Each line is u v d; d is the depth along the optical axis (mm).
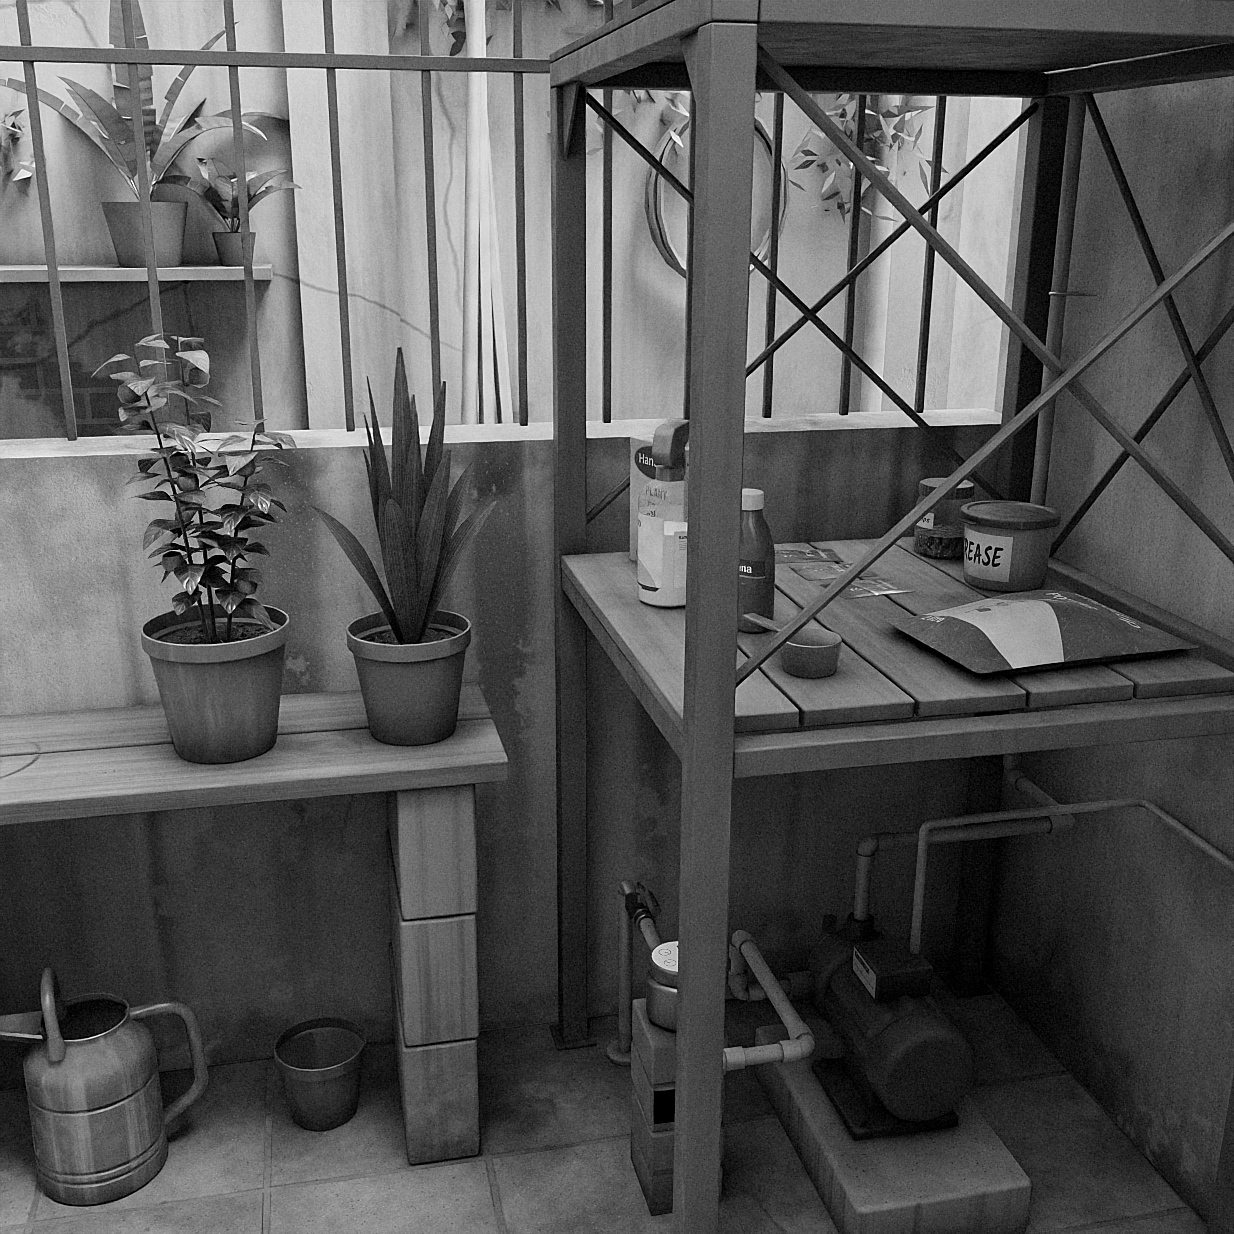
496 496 1913
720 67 1081
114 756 1706
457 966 1784
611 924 2161
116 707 1869
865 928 1896
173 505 1819
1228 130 1591
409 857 1722
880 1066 1710
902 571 1806
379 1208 1785
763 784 2147
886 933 2284
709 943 1324
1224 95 1594
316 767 1675
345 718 1832
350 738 1765
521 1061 2089
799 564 1838
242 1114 1966
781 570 1808
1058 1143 1912
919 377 2131
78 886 1948
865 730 1319
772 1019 2199
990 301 1220
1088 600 1540
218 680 1633
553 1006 2183
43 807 1587
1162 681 1401
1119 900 1913
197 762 1686
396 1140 1914
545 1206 1789
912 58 1654
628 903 1941
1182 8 1150
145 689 1885
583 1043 2123
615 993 2201
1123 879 1900
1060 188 1888
